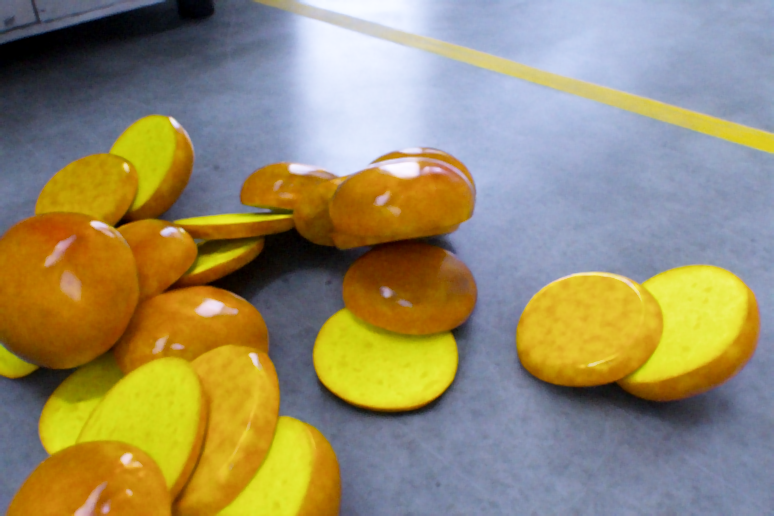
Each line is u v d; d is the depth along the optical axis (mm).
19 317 365
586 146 703
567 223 584
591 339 414
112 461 289
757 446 393
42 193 568
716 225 583
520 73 868
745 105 793
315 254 544
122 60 897
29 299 363
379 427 403
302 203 476
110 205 534
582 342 416
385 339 447
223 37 975
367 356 434
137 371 375
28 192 620
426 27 1018
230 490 311
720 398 423
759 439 397
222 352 364
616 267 533
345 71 869
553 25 1032
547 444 393
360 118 754
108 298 370
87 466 286
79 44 948
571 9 1101
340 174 651
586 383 403
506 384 431
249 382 337
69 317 363
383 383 416
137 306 417
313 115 760
